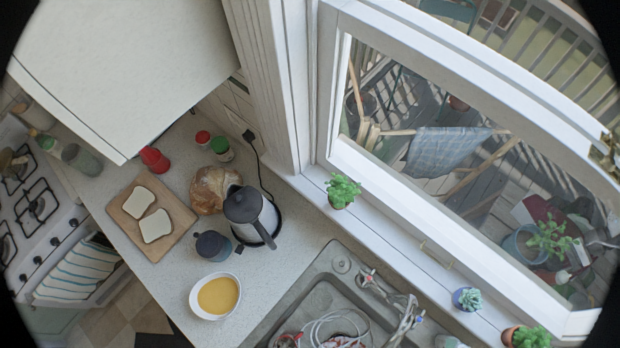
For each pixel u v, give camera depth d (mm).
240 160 1092
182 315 865
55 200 1040
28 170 1120
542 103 319
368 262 926
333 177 870
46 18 254
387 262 765
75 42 302
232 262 933
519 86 327
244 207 779
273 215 897
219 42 487
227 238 940
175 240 948
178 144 1127
